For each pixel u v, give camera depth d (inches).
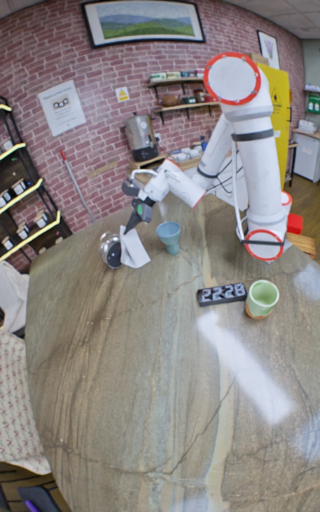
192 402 14.32
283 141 63.02
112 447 11.16
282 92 45.73
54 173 49.05
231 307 21.10
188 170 54.14
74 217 62.23
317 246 61.11
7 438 11.40
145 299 24.34
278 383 13.52
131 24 24.86
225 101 10.30
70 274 30.76
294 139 92.63
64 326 23.06
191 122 61.21
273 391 13.10
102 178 59.41
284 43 41.52
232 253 27.11
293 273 22.19
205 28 32.46
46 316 24.78
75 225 64.25
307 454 6.62
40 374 17.65
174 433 12.14
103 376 17.44
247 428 11.12
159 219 37.14
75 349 20.28
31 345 21.07
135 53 34.45
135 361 18.46
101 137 50.19
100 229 39.26
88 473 8.28
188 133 63.90
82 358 19.29
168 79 40.41
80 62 29.49
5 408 16.68
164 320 21.66
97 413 14.15
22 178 42.79
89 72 33.39
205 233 31.45
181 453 10.41
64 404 14.77
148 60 37.97
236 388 14.44
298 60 51.59
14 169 39.48
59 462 8.71
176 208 38.94
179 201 40.89
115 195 66.02
